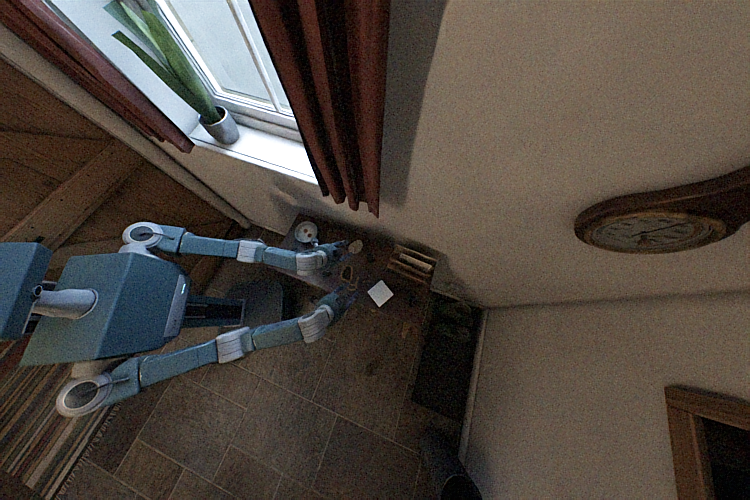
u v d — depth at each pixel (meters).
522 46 0.280
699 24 0.218
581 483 0.708
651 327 0.671
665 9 0.218
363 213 0.928
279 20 0.282
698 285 0.564
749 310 0.508
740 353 0.500
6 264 0.398
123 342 0.571
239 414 1.445
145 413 1.449
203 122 0.793
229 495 1.295
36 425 1.418
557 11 0.244
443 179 0.557
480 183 0.523
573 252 0.633
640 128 0.312
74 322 0.540
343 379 1.520
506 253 0.784
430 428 1.413
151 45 0.579
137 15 0.614
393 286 0.984
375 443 1.385
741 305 0.522
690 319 0.596
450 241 0.863
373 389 1.497
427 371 1.532
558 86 0.303
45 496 1.288
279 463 1.349
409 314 0.938
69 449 1.371
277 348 1.597
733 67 0.234
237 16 0.539
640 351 0.677
